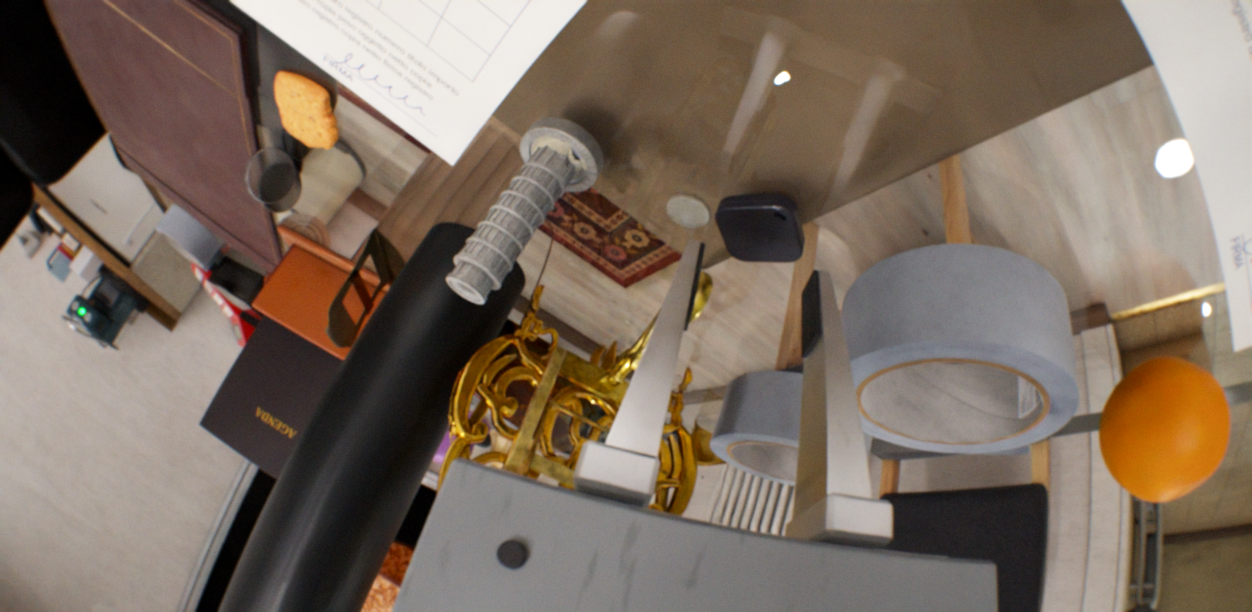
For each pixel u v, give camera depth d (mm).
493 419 244
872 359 167
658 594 86
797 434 266
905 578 87
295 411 373
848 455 122
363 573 208
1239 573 1191
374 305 418
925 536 872
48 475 920
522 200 175
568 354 282
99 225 894
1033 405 160
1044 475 704
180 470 1258
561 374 274
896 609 83
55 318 1051
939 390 216
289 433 364
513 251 173
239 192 369
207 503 1286
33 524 825
